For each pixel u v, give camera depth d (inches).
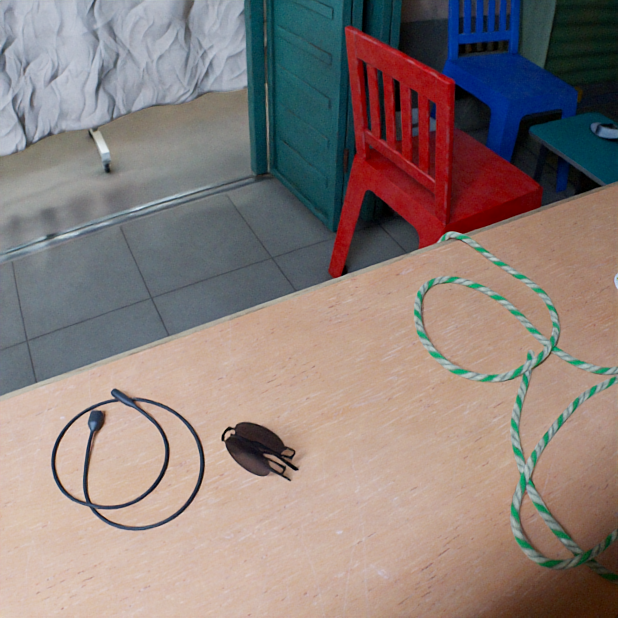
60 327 67.26
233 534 20.42
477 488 21.59
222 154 93.48
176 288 71.85
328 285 29.60
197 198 84.82
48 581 18.73
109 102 76.23
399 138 77.95
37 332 66.67
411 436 23.34
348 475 22.15
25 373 62.33
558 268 30.47
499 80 76.89
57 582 18.74
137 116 103.78
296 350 26.54
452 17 77.17
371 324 27.63
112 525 20.36
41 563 19.20
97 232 79.74
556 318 27.35
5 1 60.84
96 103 74.90
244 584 19.06
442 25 82.64
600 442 22.76
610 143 68.90
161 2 70.07
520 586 18.66
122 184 87.95
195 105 106.20
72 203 84.79
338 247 70.01
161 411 24.19
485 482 21.75
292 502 21.35
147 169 90.76
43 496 21.17
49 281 72.84
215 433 23.48
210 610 18.35
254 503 21.32
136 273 73.77
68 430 23.39
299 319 27.86
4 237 79.45
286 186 84.86
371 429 23.61
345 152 69.73
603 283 29.66
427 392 24.87
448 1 76.17
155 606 18.37
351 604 18.54
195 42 77.17
